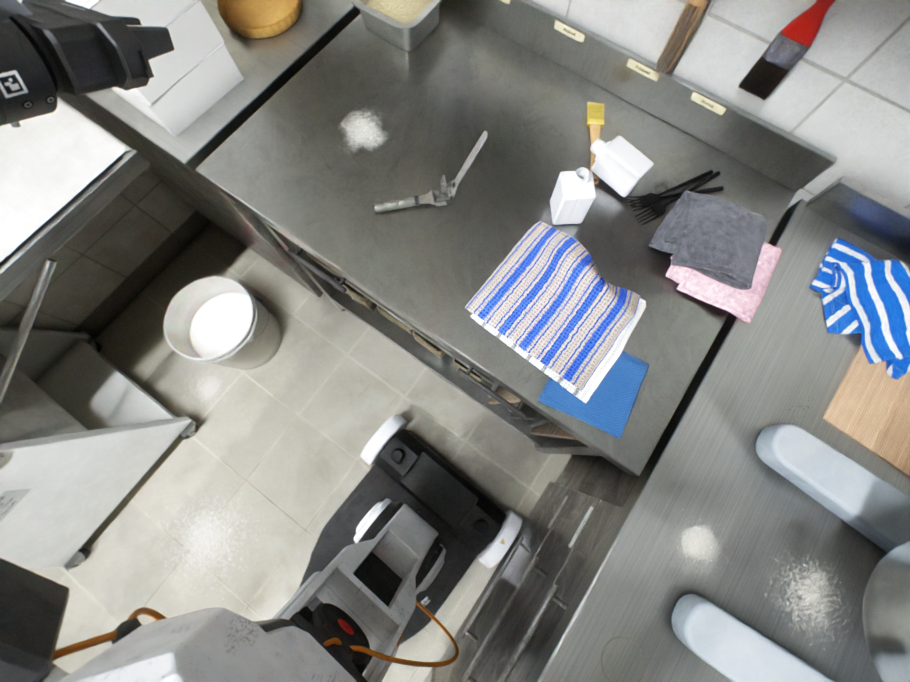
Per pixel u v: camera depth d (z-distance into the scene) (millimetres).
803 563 631
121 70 370
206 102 848
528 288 742
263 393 1591
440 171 822
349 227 785
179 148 831
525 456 1535
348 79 885
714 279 727
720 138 819
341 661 486
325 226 785
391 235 781
